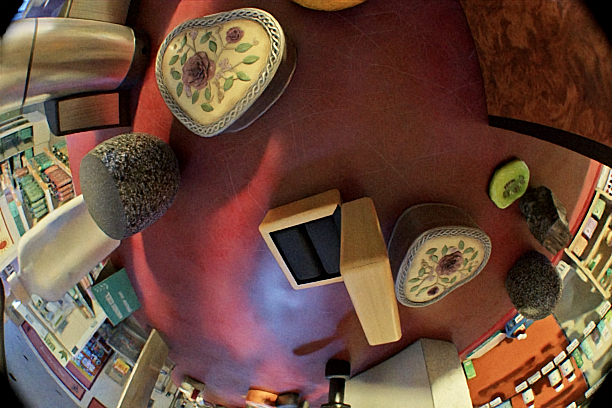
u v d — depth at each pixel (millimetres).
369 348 222
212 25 74
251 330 231
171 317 262
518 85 60
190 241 178
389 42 94
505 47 55
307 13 92
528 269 122
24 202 572
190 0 88
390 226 145
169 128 133
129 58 90
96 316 1362
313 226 127
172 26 97
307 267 141
